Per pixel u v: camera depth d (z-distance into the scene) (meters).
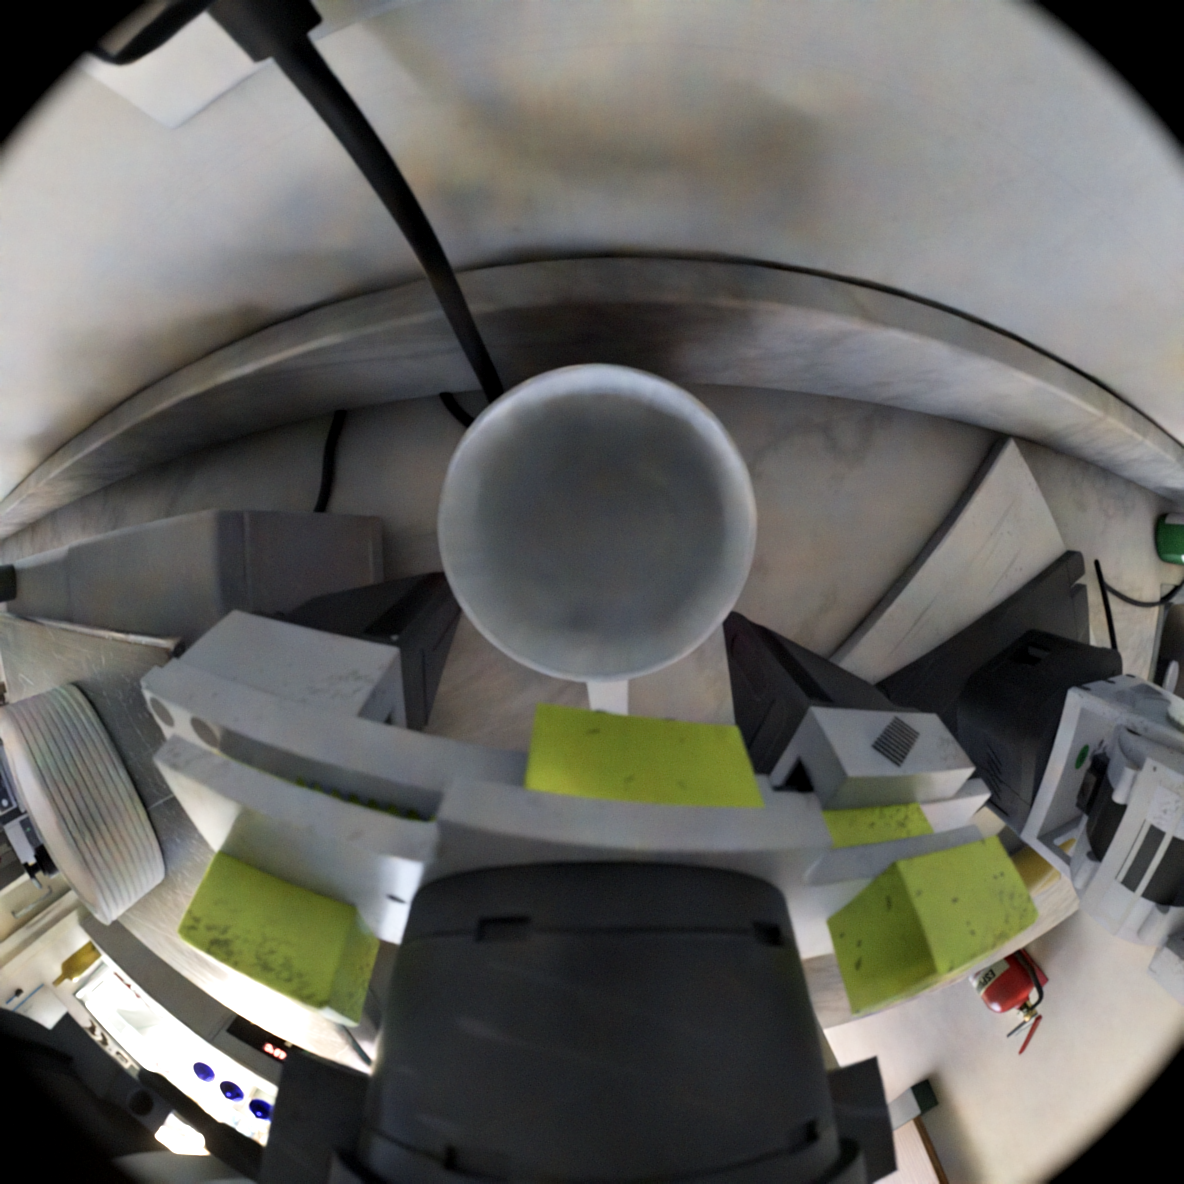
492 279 0.115
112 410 0.130
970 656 0.174
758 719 0.106
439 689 0.218
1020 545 0.173
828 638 0.202
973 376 0.120
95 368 0.090
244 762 0.053
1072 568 0.161
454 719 0.219
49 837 0.061
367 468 0.205
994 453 0.174
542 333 0.137
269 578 0.118
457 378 0.177
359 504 0.208
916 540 0.192
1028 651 0.170
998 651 0.172
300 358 0.127
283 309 0.117
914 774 0.068
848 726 0.079
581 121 0.057
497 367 0.168
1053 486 0.177
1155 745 0.054
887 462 0.188
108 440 0.134
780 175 0.068
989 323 0.103
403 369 0.158
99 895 0.057
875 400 0.178
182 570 0.094
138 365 0.109
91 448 0.134
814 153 0.057
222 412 0.158
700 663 0.207
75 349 0.069
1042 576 0.168
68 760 0.068
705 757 0.052
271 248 0.080
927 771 0.068
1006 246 0.059
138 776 0.092
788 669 0.114
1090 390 0.098
